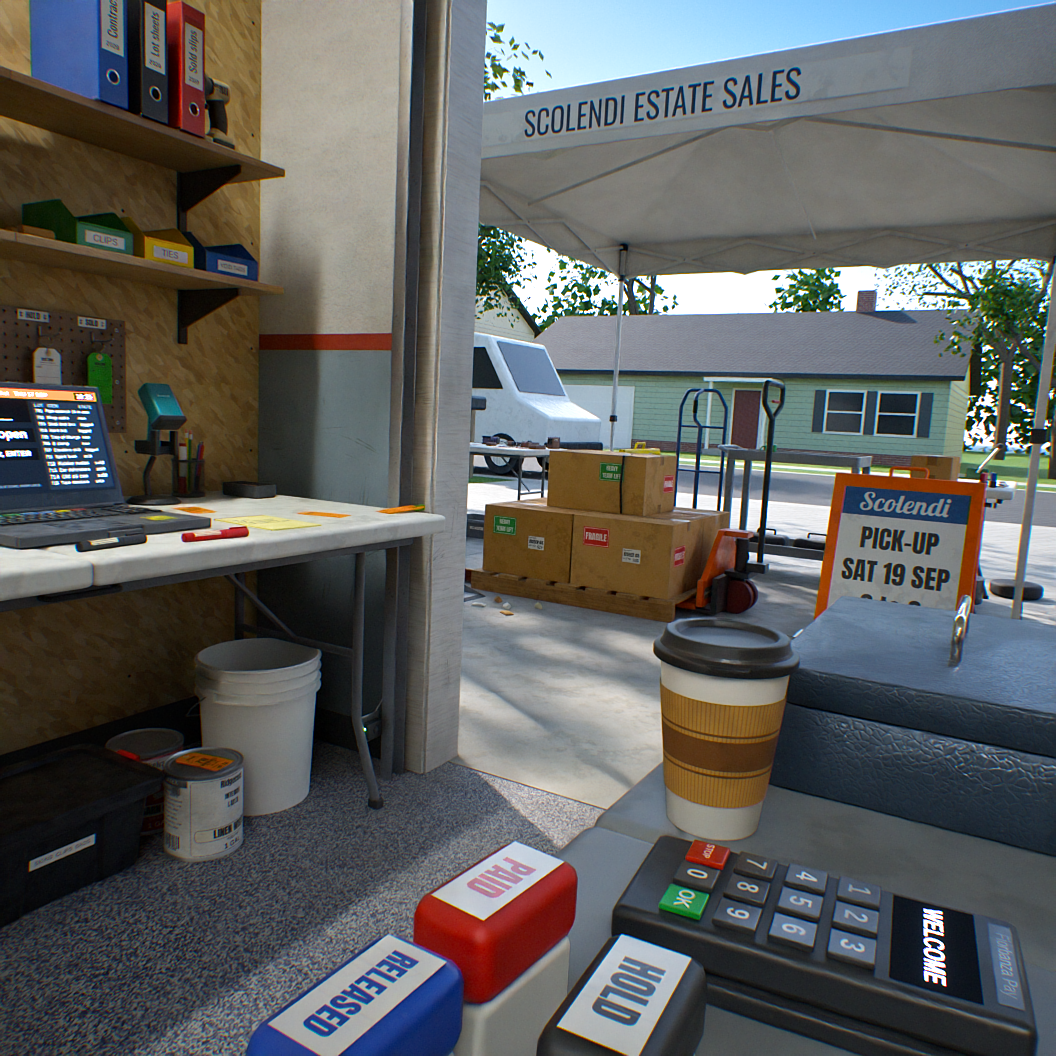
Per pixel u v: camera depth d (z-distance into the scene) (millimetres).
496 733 2649
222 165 2125
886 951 358
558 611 4363
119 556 1344
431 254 2155
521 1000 303
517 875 314
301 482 2476
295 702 2051
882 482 3692
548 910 307
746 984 360
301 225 2387
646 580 4317
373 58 2208
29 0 1864
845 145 4964
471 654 3505
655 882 403
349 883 1773
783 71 3074
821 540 5643
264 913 1654
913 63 2862
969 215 5327
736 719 497
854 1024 341
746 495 6107
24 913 1604
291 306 2434
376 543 1941
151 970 1474
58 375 1952
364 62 2224
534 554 4643
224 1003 1402
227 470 2463
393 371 2143
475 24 2160
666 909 379
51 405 1700
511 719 2778
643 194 5736
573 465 4743
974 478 5220
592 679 3249
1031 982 396
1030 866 504
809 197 5478
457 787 2254
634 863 485
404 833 1995
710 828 516
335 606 2450
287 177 2398
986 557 7142
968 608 655
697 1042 263
